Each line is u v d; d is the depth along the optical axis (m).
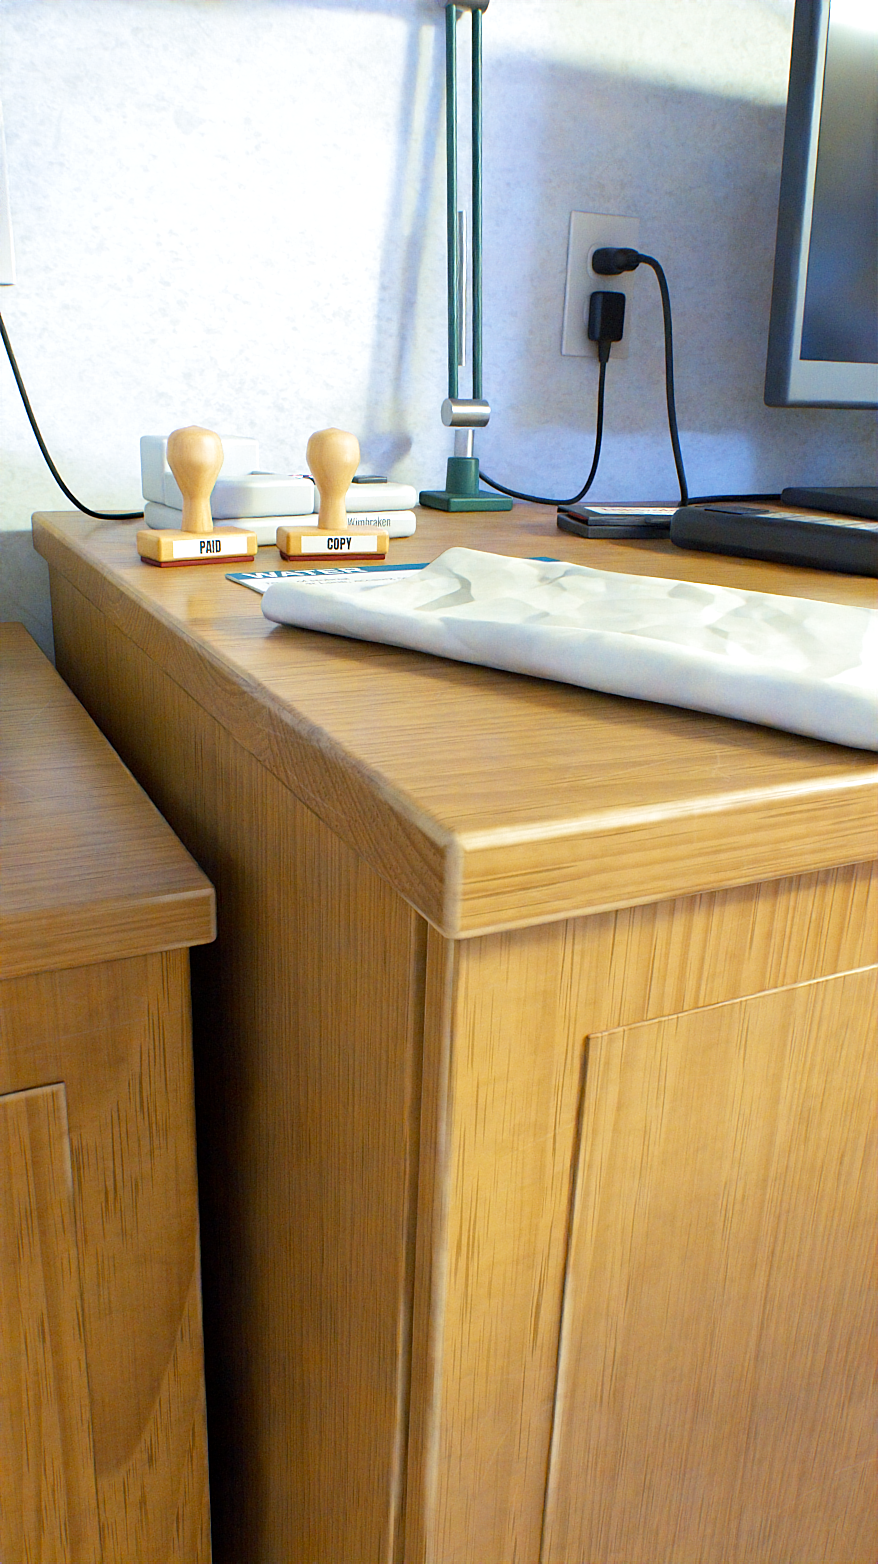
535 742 0.360
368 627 0.462
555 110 0.957
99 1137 0.474
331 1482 0.476
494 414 1.017
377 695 0.405
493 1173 0.354
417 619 0.449
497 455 1.030
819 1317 0.453
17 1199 0.465
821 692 0.360
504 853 0.292
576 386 1.043
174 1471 0.547
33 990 0.442
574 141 0.972
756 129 1.042
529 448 1.042
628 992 0.355
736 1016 0.378
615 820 0.306
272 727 0.399
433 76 0.906
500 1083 0.344
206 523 0.653
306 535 0.672
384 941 0.356
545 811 0.303
